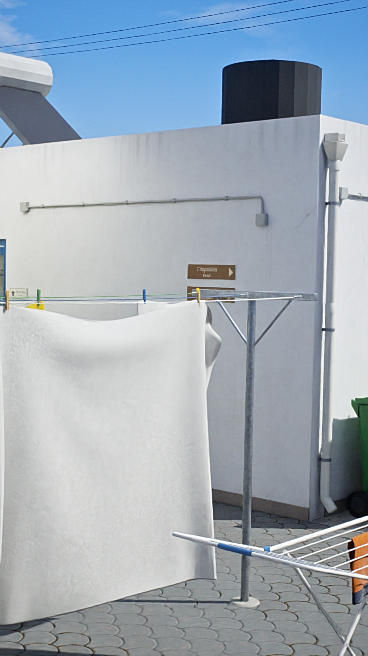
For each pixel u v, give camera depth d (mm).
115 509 4307
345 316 7717
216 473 8081
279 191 7580
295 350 7530
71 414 4086
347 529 7281
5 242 9802
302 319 7479
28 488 3948
